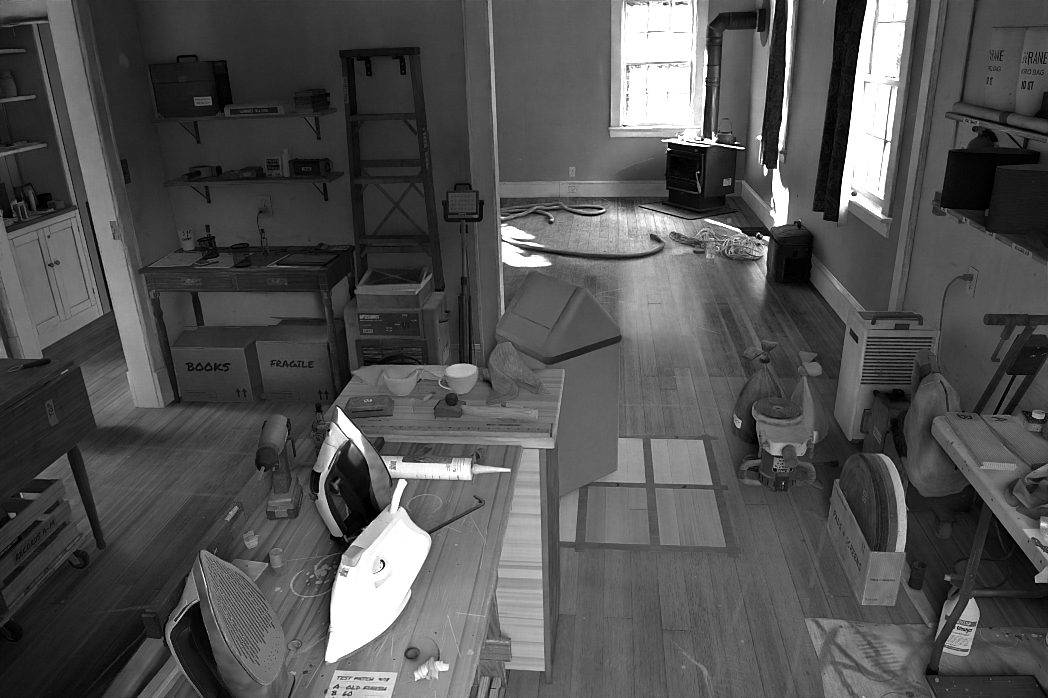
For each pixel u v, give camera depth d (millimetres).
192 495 3094
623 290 5445
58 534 2509
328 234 3925
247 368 3834
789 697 2050
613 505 2949
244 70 3648
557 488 2276
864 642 2224
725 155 7575
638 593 2473
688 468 3183
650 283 5581
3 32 4593
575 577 2558
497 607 1872
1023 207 2239
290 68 3622
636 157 8474
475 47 3480
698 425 3532
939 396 2277
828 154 4736
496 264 3872
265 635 1066
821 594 2432
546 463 1852
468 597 1314
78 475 2627
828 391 3819
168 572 2631
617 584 2518
